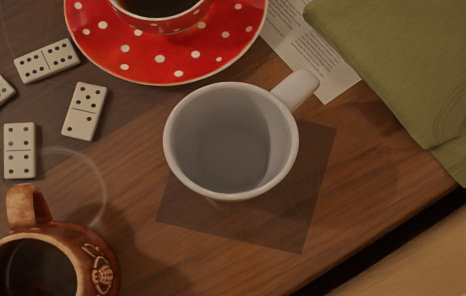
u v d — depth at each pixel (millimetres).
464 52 583
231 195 472
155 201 573
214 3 589
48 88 586
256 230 570
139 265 564
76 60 581
